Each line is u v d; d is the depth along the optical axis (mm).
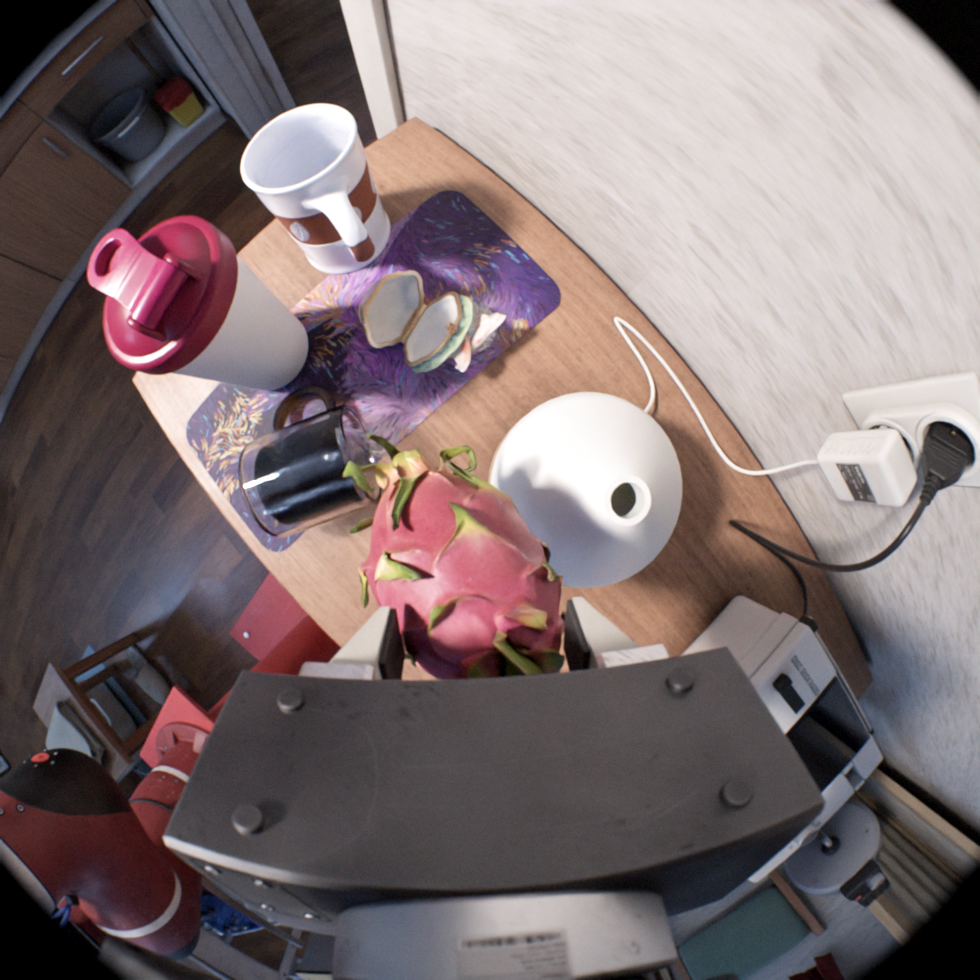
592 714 77
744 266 233
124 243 145
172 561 1148
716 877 51
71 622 1129
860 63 66
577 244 382
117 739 782
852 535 321
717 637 346
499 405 361
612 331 363
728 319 291
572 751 68
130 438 1122
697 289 295
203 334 185
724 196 199
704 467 372
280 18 1042
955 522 181
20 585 1104
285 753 66
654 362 366
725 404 386
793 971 364
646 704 77
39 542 1107
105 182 829
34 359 1071
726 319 293
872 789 567
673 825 51
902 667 340
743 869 52
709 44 114
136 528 1136
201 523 1149
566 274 359
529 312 358
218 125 1066
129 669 1151
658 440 259
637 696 80
